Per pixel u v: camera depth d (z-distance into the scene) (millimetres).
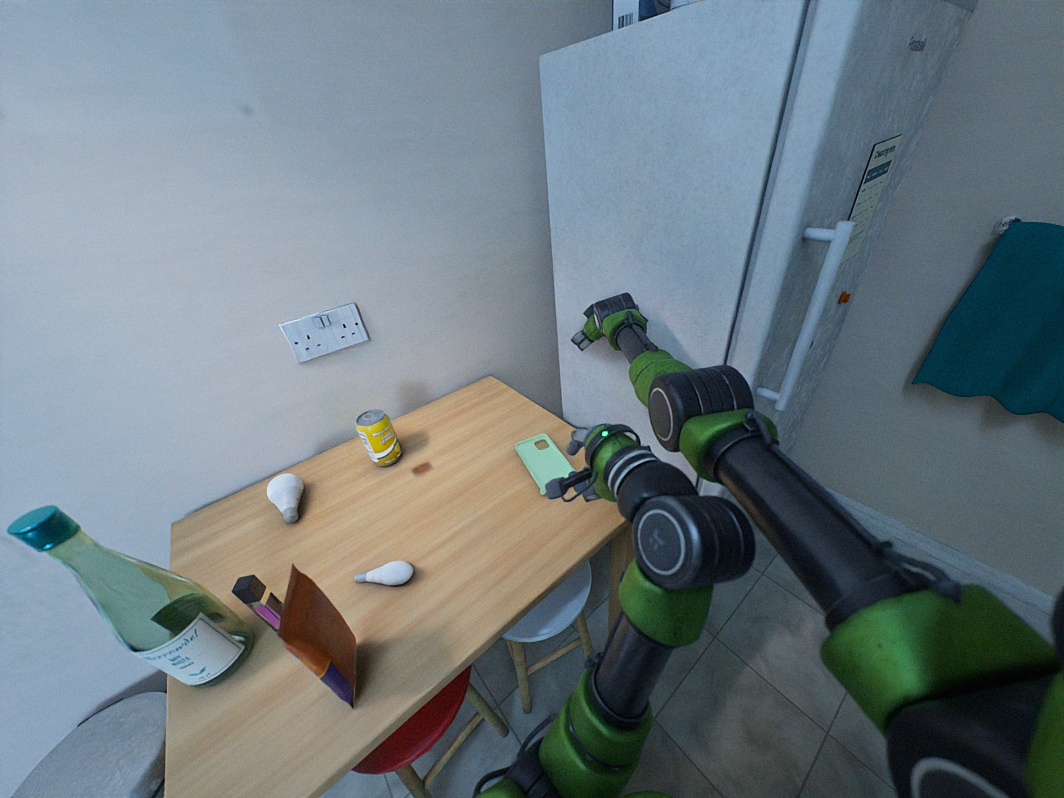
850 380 1158
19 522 337
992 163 786
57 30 458
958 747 164
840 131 527
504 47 781
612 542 807
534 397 1279
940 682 195
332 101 644
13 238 497
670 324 812
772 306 641
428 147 766
